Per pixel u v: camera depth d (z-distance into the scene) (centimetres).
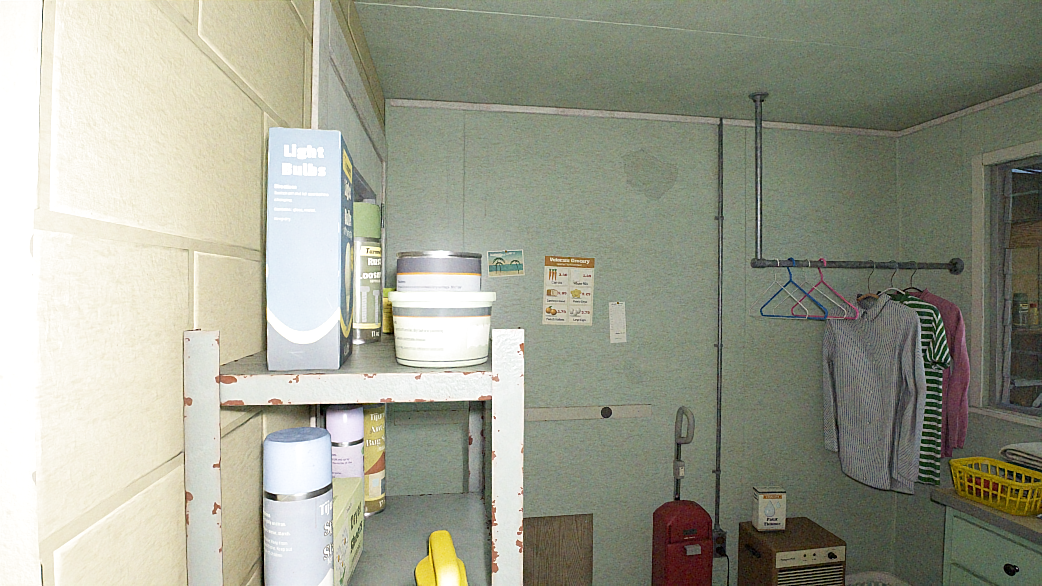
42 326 31.1
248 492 65.1
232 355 60.4
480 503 96.7
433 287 64.4
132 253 40.7
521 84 194.4
